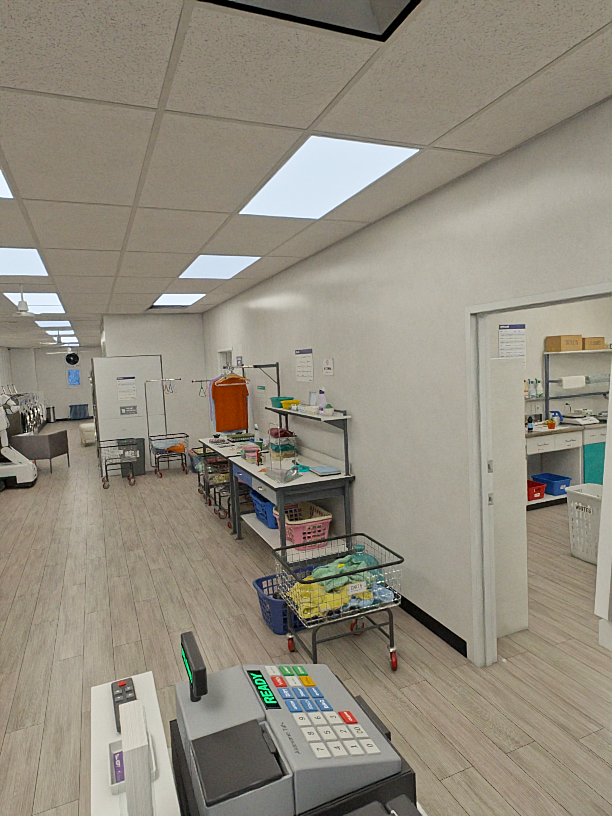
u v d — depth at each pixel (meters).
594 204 2.110
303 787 0.913
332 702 1.140
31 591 4.366
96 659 3.287
